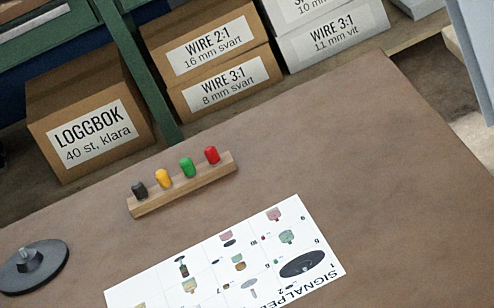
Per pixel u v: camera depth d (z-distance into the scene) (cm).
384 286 135.3
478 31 100.3
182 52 320.0
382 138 161.2
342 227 147.9
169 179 169.3
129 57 304.3
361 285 137.1
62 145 324.0
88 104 319.7
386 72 175.7
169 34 321.8
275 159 167.7
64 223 176.4
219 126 182.3
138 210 169.0
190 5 332.8
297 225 152.0
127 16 366.4
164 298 150.3
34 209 325.3
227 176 169.1
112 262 162.3
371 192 151.7
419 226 141.9
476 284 129.4
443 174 148.8
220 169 169.0
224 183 167.8
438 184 147.4
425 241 139.1
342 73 180.8
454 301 128.6
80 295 158.6
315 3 322.2
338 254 143.7
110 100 320.4
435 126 158.5
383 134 162.0
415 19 328.1
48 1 288.4
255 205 159.9
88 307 155.5
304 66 330.7
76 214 177.2
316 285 140.3
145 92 309.9
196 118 331.0
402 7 335.3
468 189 144.1
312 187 158.1
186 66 322.1
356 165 158.3
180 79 323.4
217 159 169.2
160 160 180.8
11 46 295.7
